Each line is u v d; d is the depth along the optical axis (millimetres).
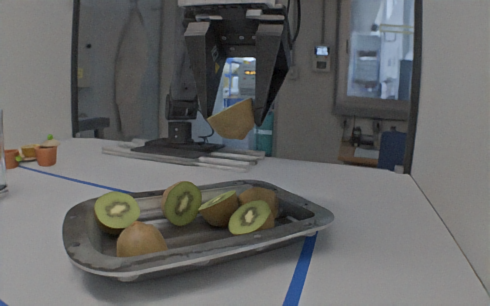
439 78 507
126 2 2138
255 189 393
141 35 2145
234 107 300
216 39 332
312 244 366
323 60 2180
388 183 634
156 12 2518
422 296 252
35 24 841
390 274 295
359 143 1912
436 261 313
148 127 2639
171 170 685
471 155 344
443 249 339
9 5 734
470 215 325
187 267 293
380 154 1265
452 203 395
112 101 2168
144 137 2599
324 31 2177
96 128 1348
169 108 758
